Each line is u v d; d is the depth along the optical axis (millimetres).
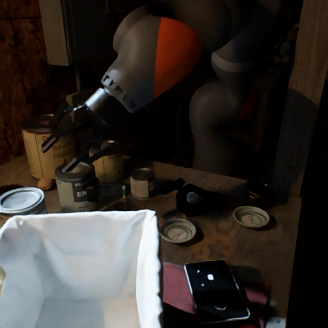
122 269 582
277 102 4357
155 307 376
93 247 564
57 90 1393
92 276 579
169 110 2583
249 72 1003
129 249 565
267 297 643
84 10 1287
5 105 1166
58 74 1380
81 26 1288
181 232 820
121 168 1061
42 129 985
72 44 1262
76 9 1244
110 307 601
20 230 532
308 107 865
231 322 580
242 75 991
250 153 3679
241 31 874
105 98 596
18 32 1158
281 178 981
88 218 547
